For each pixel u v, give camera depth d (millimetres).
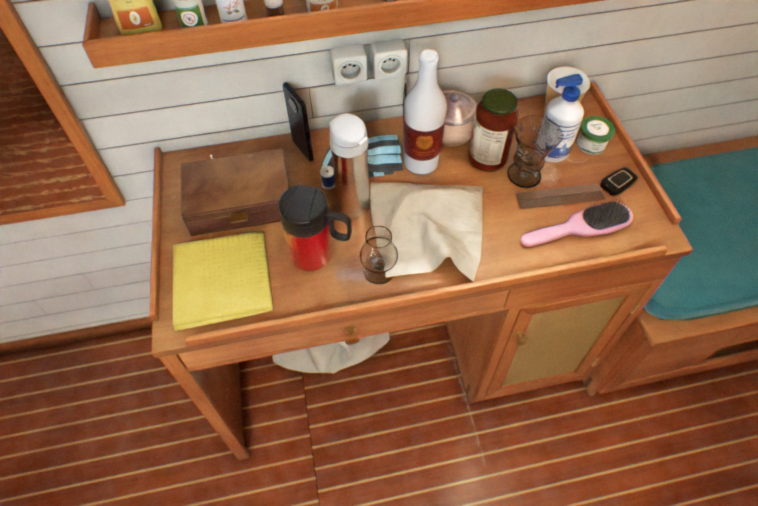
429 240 1095
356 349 1768
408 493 1553
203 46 958
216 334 996
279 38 976
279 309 1045
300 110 1135
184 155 1265
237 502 1541
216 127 1251
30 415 1678
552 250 1118
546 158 1243
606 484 1565
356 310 1026
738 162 1568
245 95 1200
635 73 1391
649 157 1654
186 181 1132
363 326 1105
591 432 1646
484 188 1209
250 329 1002
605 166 1243
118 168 1286
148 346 1803
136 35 922
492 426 1657
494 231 1144
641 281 1211
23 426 1659
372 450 1619
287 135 1300
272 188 1121
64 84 1092
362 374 1749
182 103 1182
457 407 1689
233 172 1145
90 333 1791
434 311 1118
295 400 1702
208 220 1109
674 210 1148
